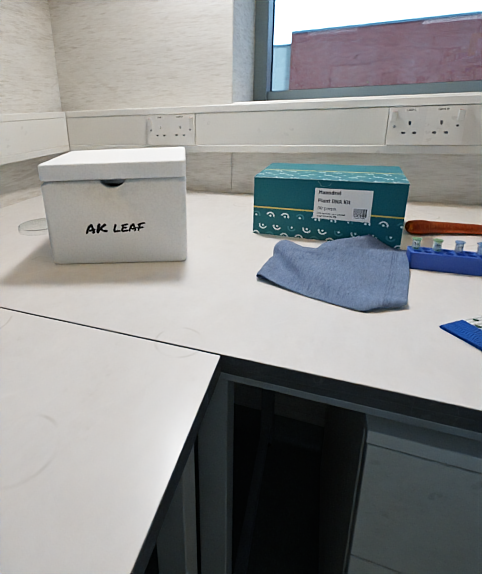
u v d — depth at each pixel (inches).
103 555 8.67
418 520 15.66
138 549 8.76
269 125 37.80
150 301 19.91
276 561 37.65
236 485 45.29
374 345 15.61
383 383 13.51
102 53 44.81
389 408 13.37
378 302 18.16
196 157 44.19
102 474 10.59
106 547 8.82
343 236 26.82
